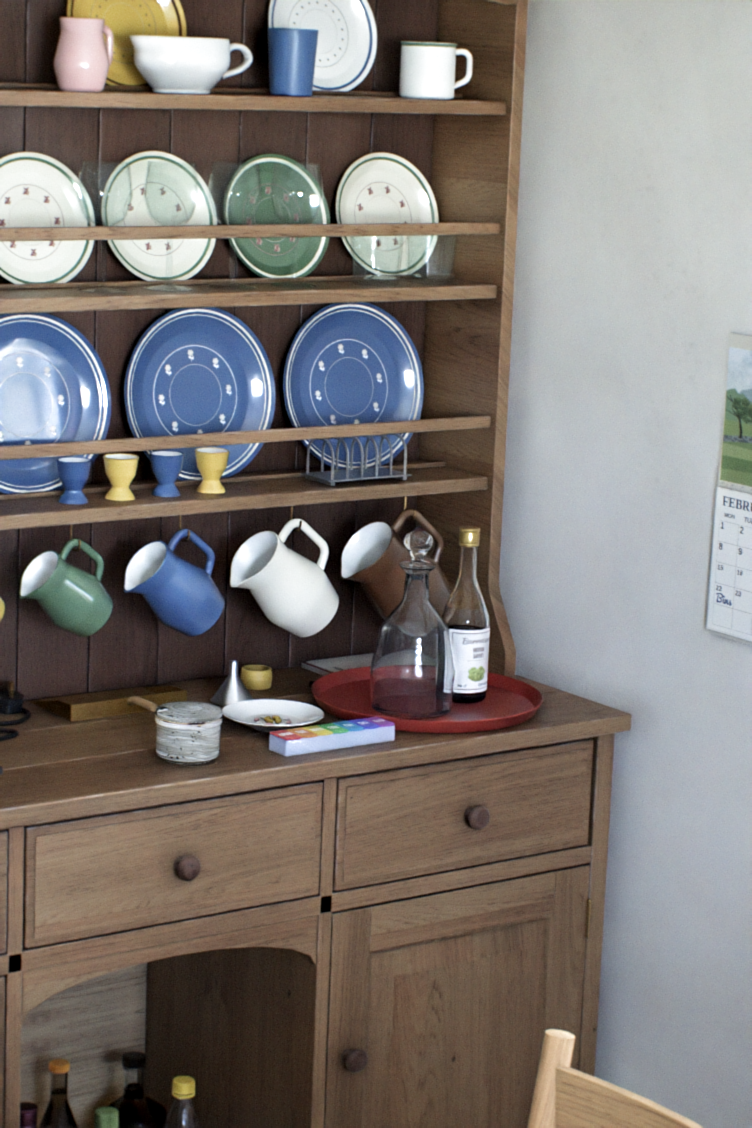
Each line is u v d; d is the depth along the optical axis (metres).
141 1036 4.103
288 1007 3.771
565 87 4.001
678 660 3.903
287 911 3.655
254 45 3.898
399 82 4.059
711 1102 3.924
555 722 3.874
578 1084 2.444
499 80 3.975
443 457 4.163
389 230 3.883
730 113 3.722
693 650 3.875
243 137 3.915
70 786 3.452
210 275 3.925
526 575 4.172
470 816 3.780
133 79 3.741
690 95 3.784
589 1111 2.438
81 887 3.447
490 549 4.088
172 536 3.781
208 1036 3.954
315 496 3.892
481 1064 3.918
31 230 3.543
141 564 3.799
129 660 3.965
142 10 3.763
